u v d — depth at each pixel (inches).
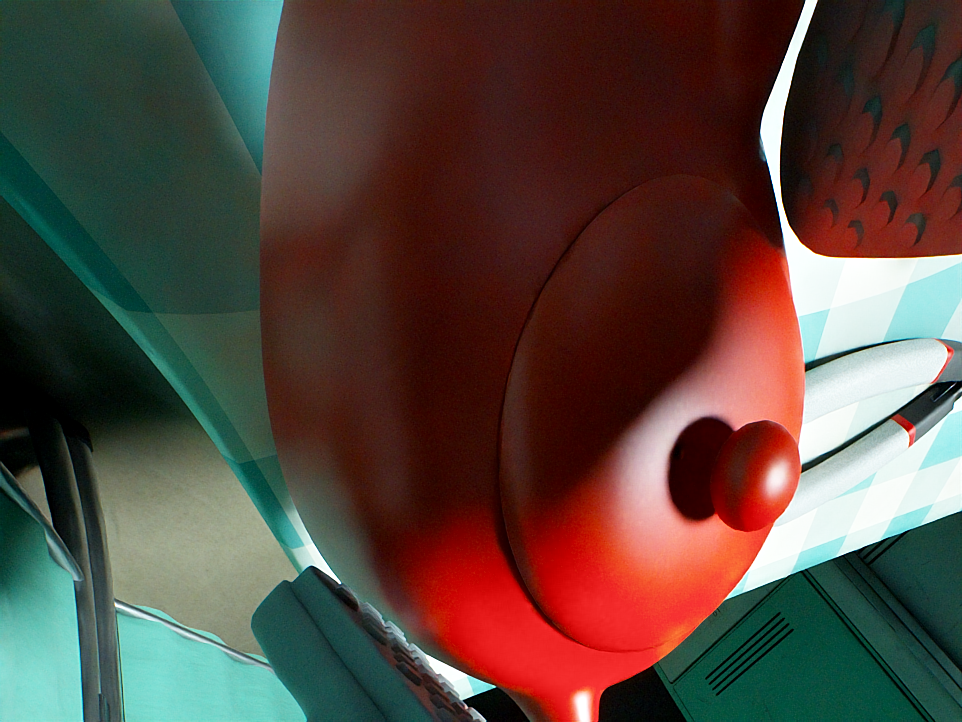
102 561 24.92
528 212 2.26
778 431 2.71
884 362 8.06
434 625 3.06
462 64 2.16
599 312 2.34
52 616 19.27
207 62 4.38
